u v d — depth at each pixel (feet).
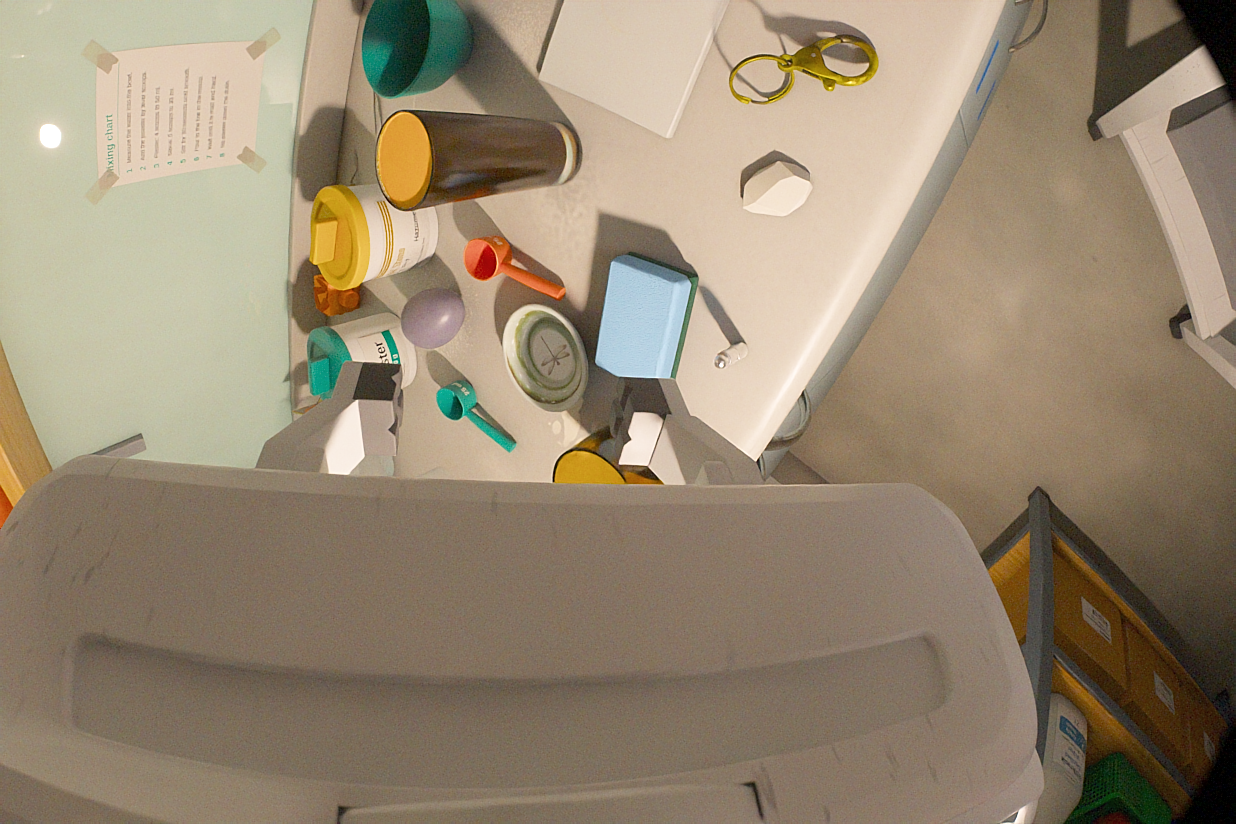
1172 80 0.815
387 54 1.435
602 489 0.328
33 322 1.407
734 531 0.313
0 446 0.985
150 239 1.651
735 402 1.289
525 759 0.208
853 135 0.890
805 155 0.970
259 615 0.227
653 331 1.256
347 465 0.414
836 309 1.059
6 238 1.165
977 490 3.354
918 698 0.244
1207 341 1.527
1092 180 2.163
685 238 1.222
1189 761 1.430
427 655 0.231
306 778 0.182
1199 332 1.587
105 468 0.267
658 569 0.287
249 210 1.924
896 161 0.856
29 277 1.312
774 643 0.259
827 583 0.292
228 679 0.206
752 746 0.222
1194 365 1.970
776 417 1.252
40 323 1.435
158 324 1.884
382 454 0.436
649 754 0.216
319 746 0.195
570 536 0.295
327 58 1.690
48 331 1.479
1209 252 1.392
